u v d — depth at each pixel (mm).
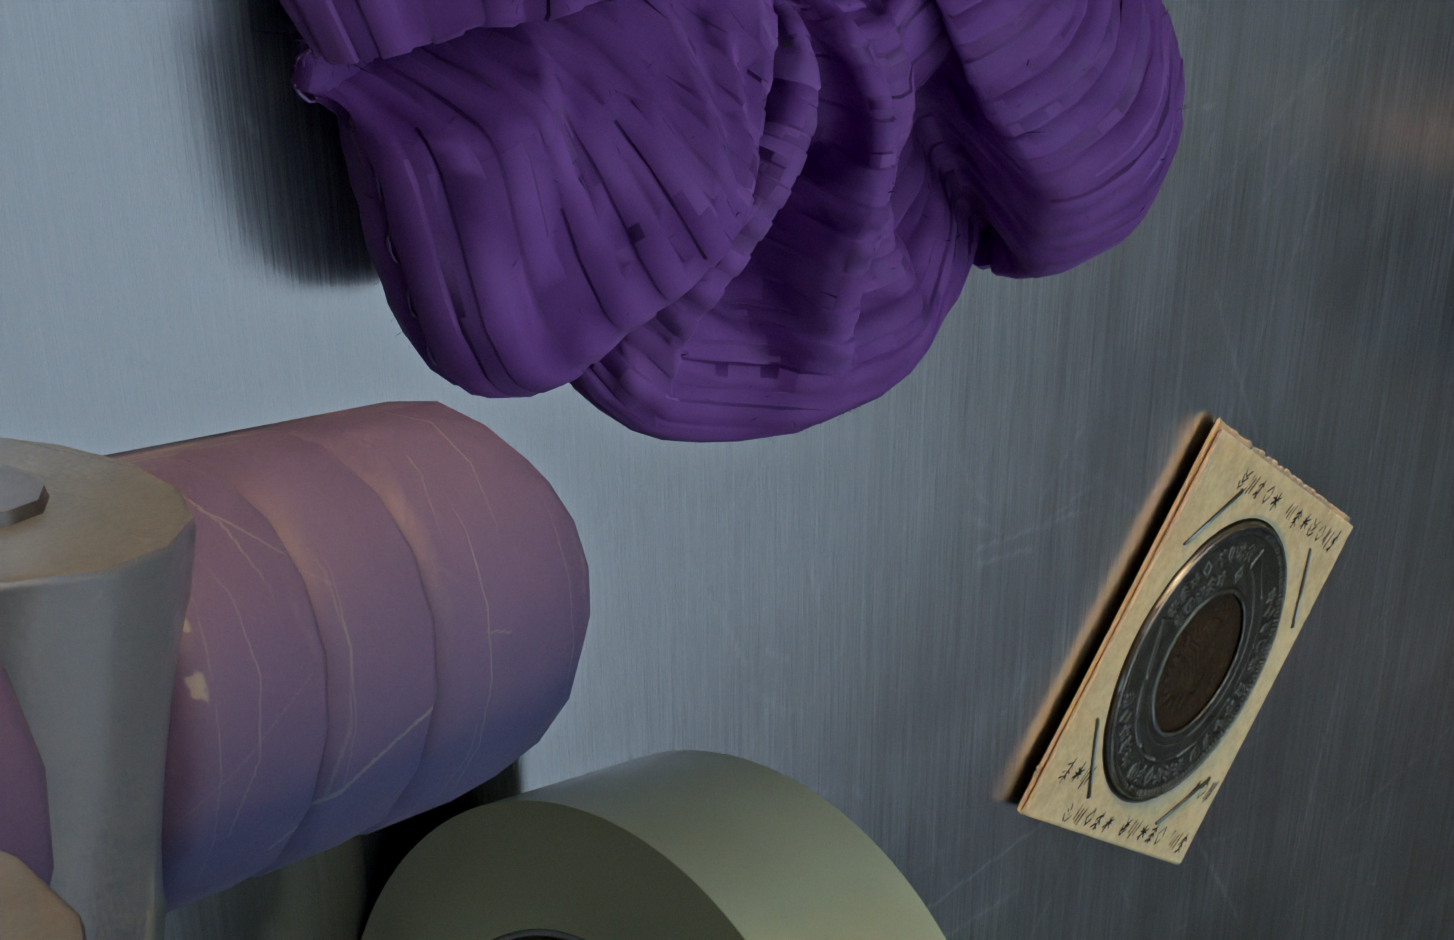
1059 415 256
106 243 156
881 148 179
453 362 164
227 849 95
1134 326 261
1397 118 291
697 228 159
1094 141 193
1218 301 274
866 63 179
